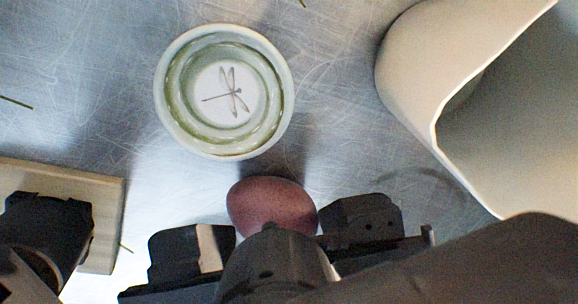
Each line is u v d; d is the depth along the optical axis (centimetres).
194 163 27.5
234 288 12.2
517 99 24.0
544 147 21.0
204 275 18.9
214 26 21.4
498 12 14.3
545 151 20.8
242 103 25.0
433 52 16.9
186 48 22.3
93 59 23.4
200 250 19.6
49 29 22.3
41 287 17.8
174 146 26.7
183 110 24.5
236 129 25.7
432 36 18.1
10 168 24.3
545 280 7.0
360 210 19.1
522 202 18.4
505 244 8.1
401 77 18.5
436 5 20.7
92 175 26.1
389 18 24.9
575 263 7.1
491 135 24.1
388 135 28.8
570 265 7.1
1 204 25.3
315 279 12.3
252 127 25.7
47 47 22.7
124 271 30.8
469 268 7.8
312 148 28.3
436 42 17.2
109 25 22.7
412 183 31.1
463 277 7.7
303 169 29.0
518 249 7.8
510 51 24.5
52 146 25.4
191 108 24.6
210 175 28.1
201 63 23.5
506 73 25.1
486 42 13.6
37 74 23.3
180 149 26.8
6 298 15.8
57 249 22.0
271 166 28.5
